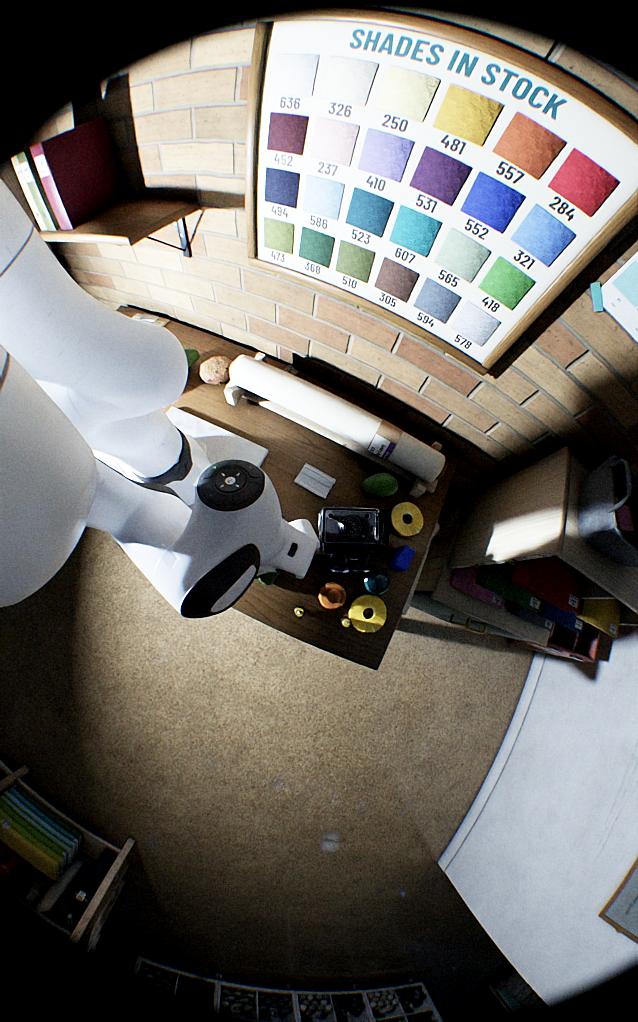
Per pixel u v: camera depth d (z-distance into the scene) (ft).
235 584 0.863
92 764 2.659
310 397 1.841
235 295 1.661
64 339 0.399
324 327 1.760
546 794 3.233
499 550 2.027
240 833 3.134
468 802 4.359
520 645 5.041
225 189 0.850
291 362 2.239
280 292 1.557
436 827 4.045
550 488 1.739
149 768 3.054
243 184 0.824
